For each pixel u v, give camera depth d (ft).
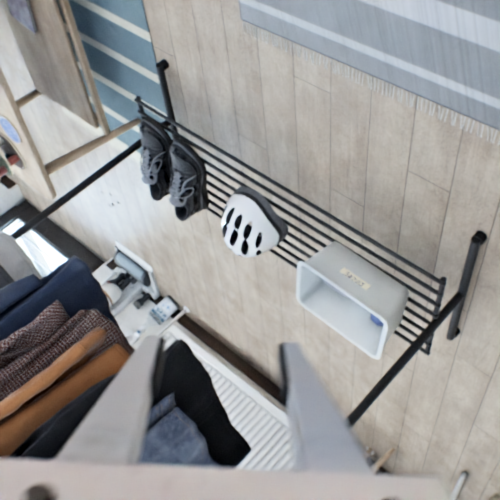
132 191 10.608
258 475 0.508
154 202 10.273
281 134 6.842
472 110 4.947
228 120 7.364
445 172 5.572
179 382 5.549
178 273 11.525
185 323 12.551
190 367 5.594
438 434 8.636
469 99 4.902
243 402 11.076
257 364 11.675
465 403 7.688
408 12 4.789
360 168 6.309
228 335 11.762
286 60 6.064
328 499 0.488
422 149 5.587
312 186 7.049
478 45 4.563
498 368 6.809
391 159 5.931
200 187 7.447
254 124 7.065
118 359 5.667
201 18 6.540
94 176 7.529
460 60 4.741
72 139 10.980
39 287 6.093
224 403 11.093
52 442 5.051
